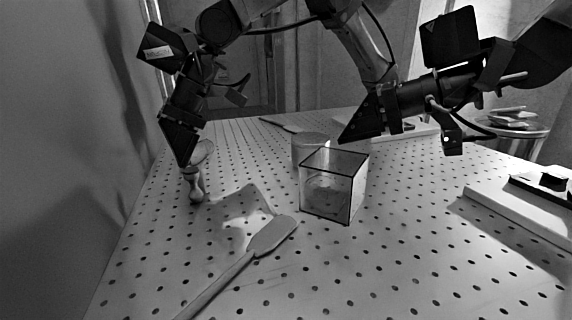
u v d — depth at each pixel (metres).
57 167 0.220
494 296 0.231
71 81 0.264
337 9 0.485
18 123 0.184
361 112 0.397
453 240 0.298
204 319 0.219
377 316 0.217
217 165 0.515
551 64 0.282
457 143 0.363
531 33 0.282
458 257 0.274
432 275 0.254
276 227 0.319
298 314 0.221
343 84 1.735
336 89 1.841
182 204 0.386
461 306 0.223
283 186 0.429
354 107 0.969
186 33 0.398
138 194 0.413
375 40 1.349
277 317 0.219
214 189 0.426
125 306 0.233
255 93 4.576
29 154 0.190
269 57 4.432
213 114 4.116
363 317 0.217
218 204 0.383
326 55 1.909
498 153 0.527
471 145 0.573
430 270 0.260
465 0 1.087
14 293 0.159
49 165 0.210
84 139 0.272
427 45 0.338
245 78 0.495
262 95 4.547
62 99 0.243
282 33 2.789
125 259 0.286
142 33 0.619
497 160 0.496
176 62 0.407
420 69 1.154
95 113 0.307
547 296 0.229
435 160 0.505
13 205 0.169
